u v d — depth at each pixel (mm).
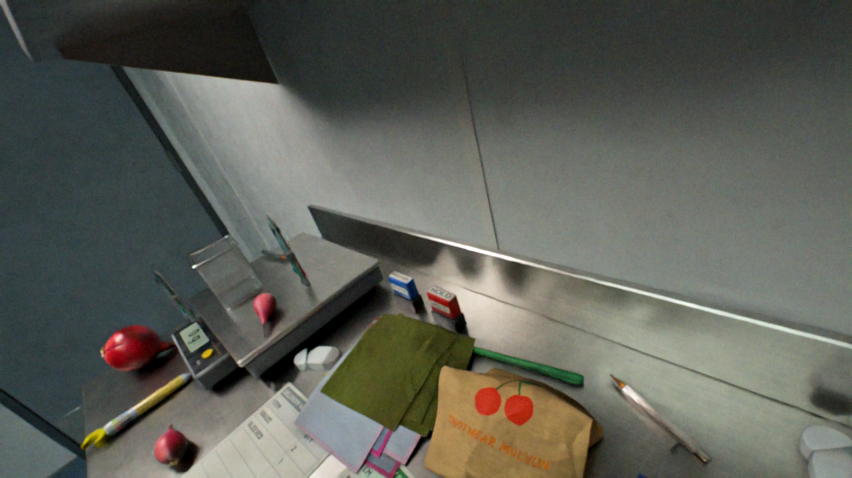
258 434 456
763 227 281
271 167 958
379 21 431
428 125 471
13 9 310
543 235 439
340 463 395
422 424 398
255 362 519
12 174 1255
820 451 284
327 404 446
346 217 764
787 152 248
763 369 326
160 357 662
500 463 304
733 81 247
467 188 486
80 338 1472
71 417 1503
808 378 303
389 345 489
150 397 548
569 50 307
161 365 640
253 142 947
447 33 375
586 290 418
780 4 214
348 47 494
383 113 520
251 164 1059
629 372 396
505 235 485
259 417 479
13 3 298
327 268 662
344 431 415
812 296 284
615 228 368
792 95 231
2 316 1308
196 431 489
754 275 304
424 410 409
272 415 476
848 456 277
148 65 540
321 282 625
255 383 537
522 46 332
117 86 1395
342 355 539
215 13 553
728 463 304
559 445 290
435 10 370
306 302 583
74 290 1429
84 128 1355
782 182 258
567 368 420
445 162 487
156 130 1504
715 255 317
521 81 351
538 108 354
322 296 586
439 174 509
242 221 1574
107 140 1406
